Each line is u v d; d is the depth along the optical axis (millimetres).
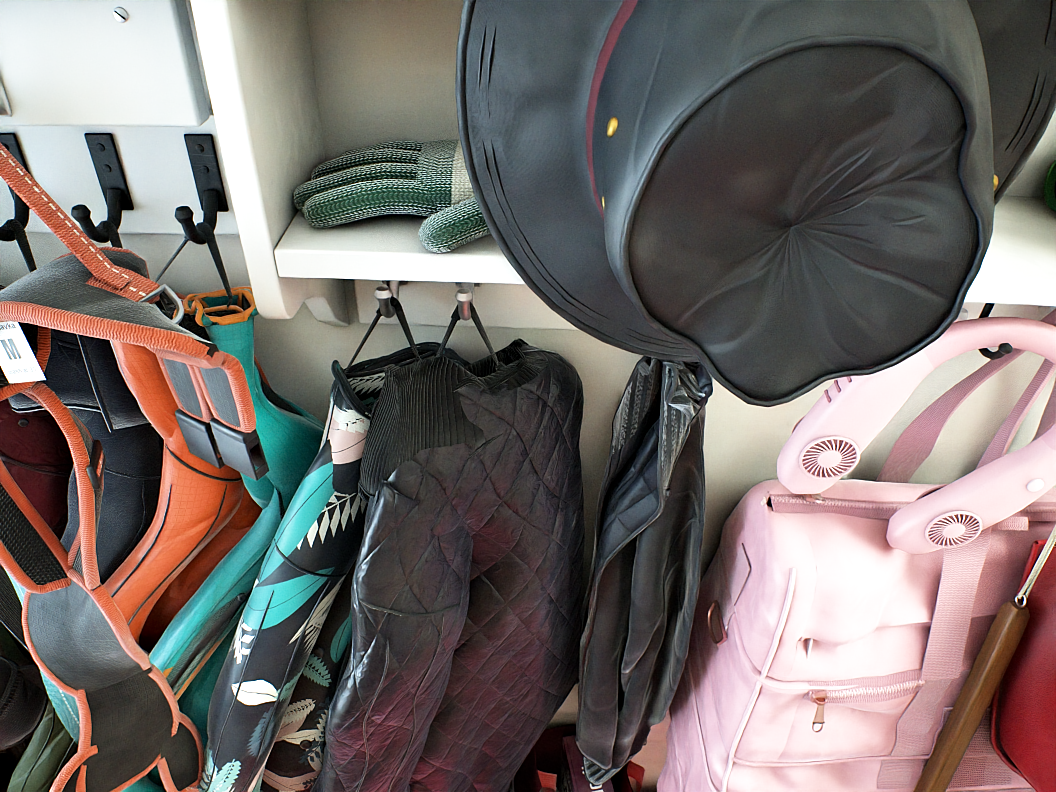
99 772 589
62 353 528
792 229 301
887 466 708
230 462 470
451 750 764
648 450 634
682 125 252
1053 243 468
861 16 232
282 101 416
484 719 777
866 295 310
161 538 614
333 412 549
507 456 578
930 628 627
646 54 272
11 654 718
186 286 594
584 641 771
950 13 251
